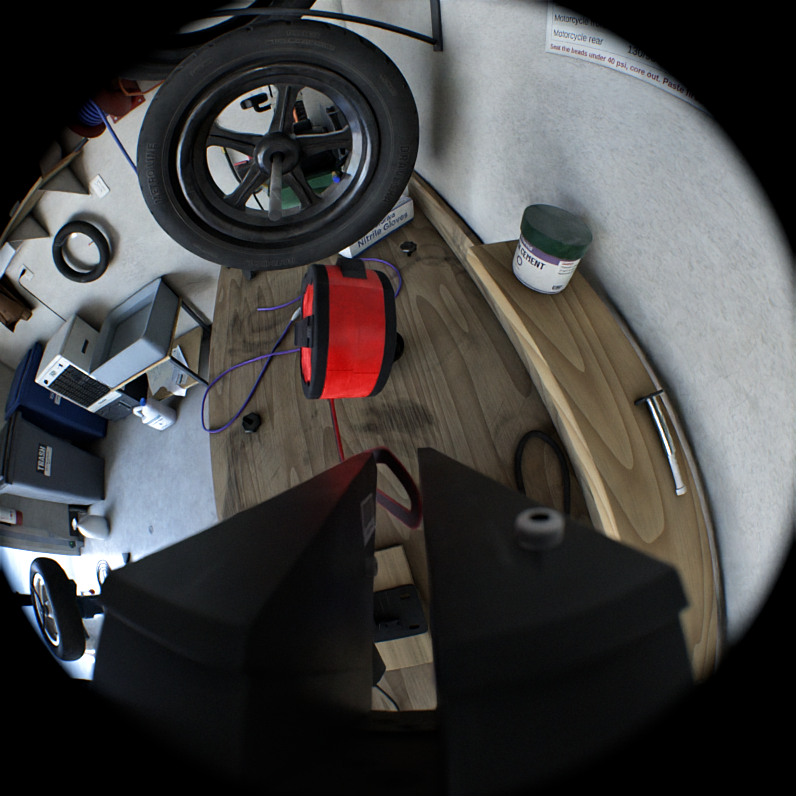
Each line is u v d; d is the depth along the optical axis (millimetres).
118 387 1124
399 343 435
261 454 430
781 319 54
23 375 745
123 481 1353
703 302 125
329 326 126
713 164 57
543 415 409
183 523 1227
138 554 1149
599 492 168
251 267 400
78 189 460
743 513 98
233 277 620
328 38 127
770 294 59
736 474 112
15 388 690
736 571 90
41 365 798
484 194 387
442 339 479
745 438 103
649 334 199
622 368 197
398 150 294
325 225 390
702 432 153
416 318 502
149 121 132
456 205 501
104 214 674
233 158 812
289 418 450
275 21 91
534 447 392
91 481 1230
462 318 493
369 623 61
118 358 978
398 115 244
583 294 230
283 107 219
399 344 434
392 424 429
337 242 415
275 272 601
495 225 403
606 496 161
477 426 415
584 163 179
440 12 147
